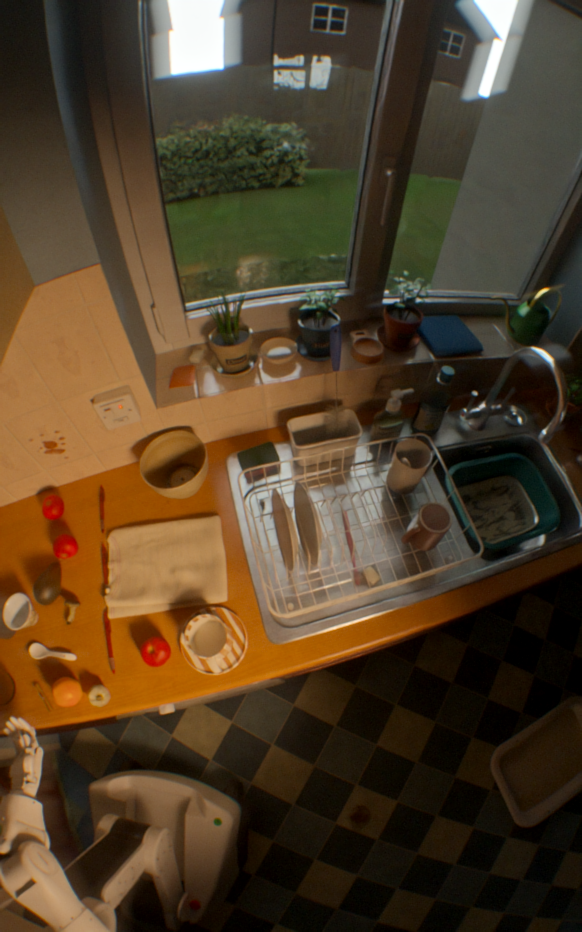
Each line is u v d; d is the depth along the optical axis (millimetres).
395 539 896
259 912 1107
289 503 899
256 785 1363
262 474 912
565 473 1046
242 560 823
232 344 760
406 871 1263
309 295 724
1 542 745
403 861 1283
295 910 1133
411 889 1225
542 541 1138
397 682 1619
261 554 840
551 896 1215
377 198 620
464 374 1013
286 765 1416
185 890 858
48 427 657
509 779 1398
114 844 681
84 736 1313
